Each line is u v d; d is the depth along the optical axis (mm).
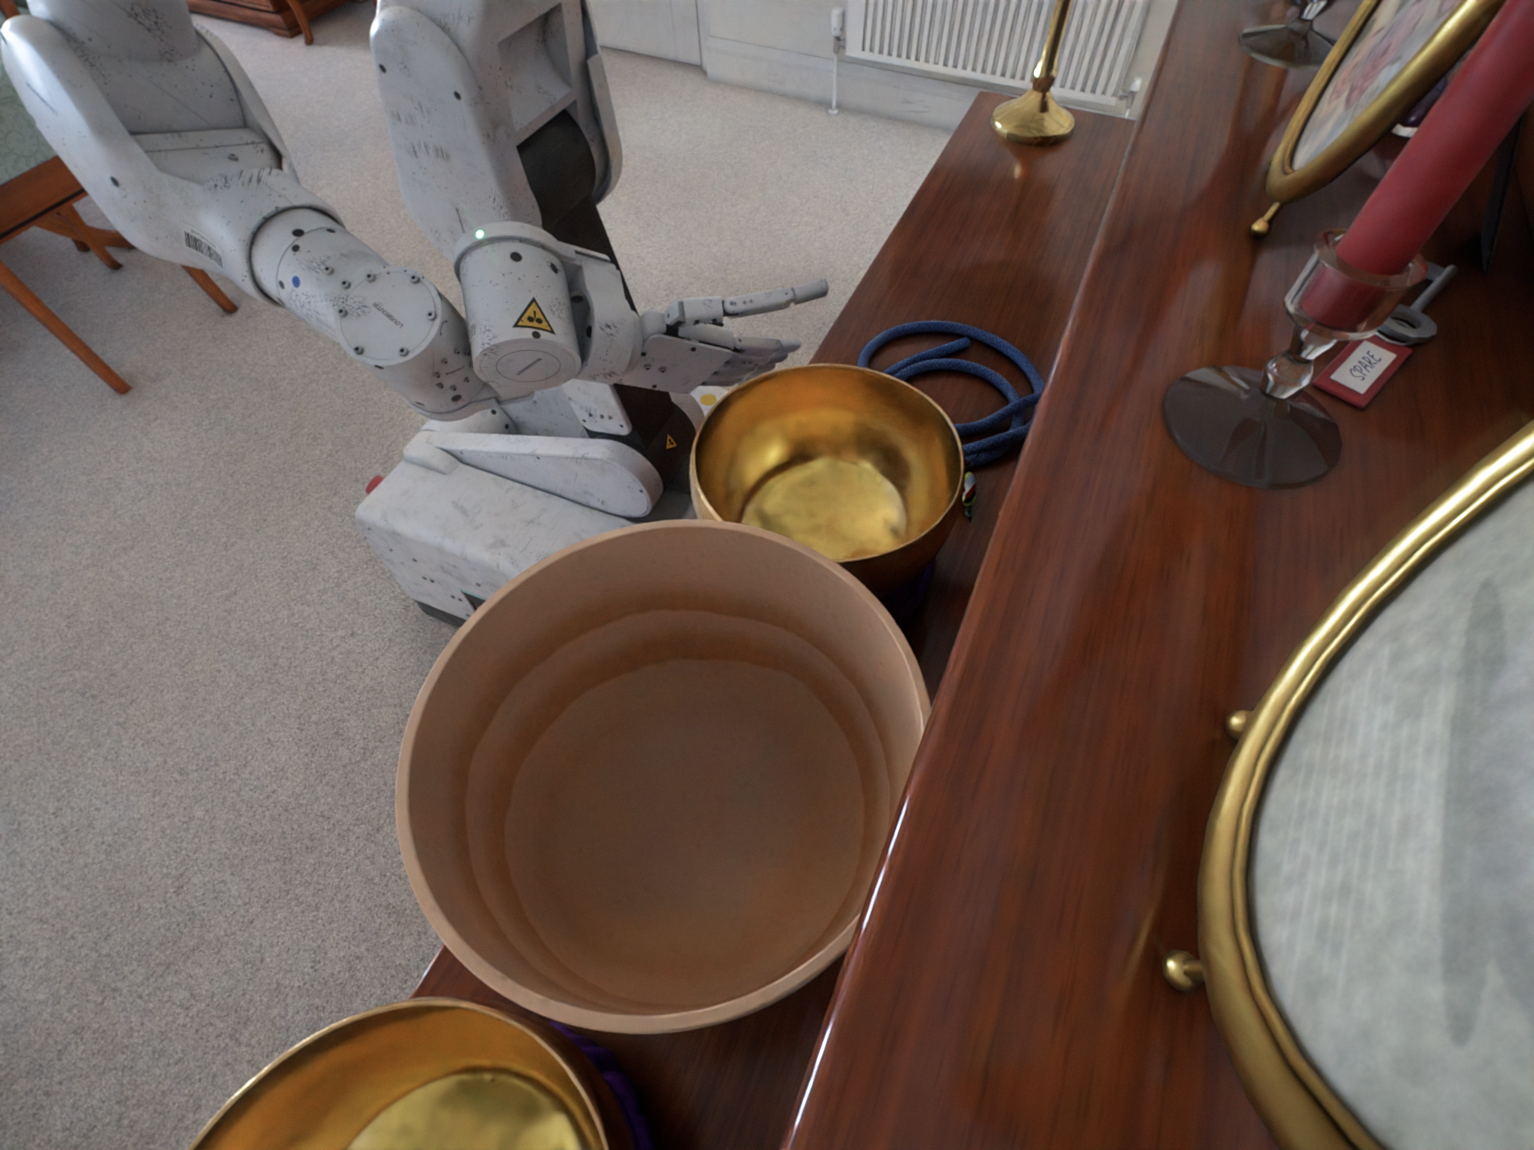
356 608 1510
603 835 482
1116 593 249
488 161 706
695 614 482
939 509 593
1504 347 323
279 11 3003
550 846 457
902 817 207
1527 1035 103
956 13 2329
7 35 483
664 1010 361
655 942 441
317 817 1272
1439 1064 112
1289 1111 123
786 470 654
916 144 2611
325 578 1551
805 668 490
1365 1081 121
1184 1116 168
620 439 1079
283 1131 361
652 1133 423
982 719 223
